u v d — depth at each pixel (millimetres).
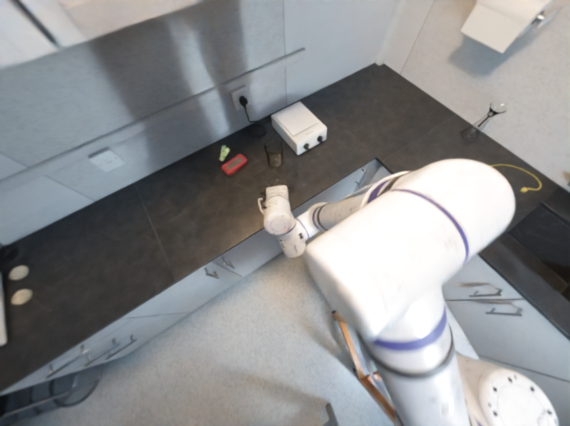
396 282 203
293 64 1086
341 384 1399
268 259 1611
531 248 1121
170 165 1122
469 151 1105
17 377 754
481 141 1130
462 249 224
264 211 770
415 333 239
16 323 827
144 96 819
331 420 1170
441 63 1152
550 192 995
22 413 1383
